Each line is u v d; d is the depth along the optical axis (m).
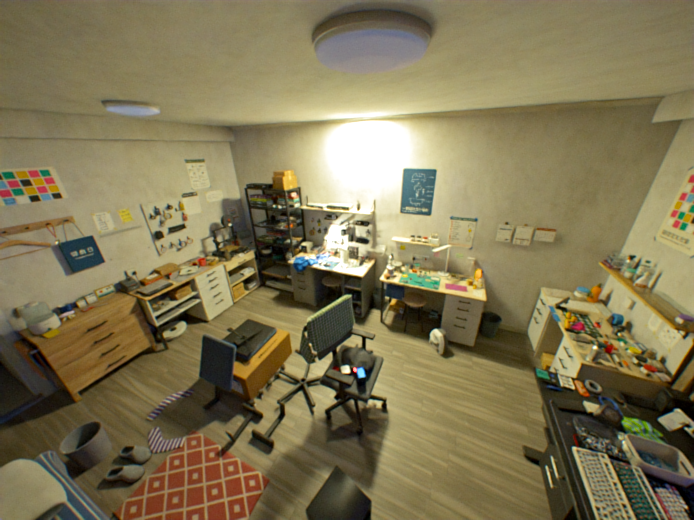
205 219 3.822
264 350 2.588
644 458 1.284
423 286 2.960
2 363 2.713
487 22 0.732
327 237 3.855
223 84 1.369
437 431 2.125
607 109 2.158
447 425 2.169
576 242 2.610
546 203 2.589
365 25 0.673
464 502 1.699
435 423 2.187
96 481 1.844
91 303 2.652
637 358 1.838
